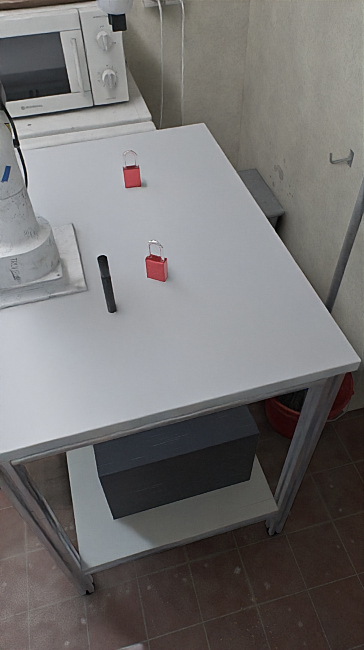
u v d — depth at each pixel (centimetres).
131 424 73.0
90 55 135.8
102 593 136.5
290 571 139.1
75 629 131.0
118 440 112.5
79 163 119.8
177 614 132.7
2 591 137.5
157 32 178.4
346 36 126.4
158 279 91.2
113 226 102.9
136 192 111.1
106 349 80.9
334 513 149.6
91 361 79.3
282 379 76.1
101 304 87.8
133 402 73.9
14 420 72.3
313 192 160.7
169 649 127.6
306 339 81.4
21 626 131.8
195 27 180.5
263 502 129.2
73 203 108.7
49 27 128.2
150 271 90.5
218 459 117.4
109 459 109.5
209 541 144.9
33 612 133.9
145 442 112.0
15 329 84.2
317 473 158.1
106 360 79.3
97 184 113.5
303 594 135.3
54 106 142.9
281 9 157.1
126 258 96.0
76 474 135.5
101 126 142.6
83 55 135.3
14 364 79.2
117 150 123.6
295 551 142.6
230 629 130.2
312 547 143.3
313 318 84.5
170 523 126.1
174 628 130.6
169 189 111.6
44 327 84.4
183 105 200.9
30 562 142.2
